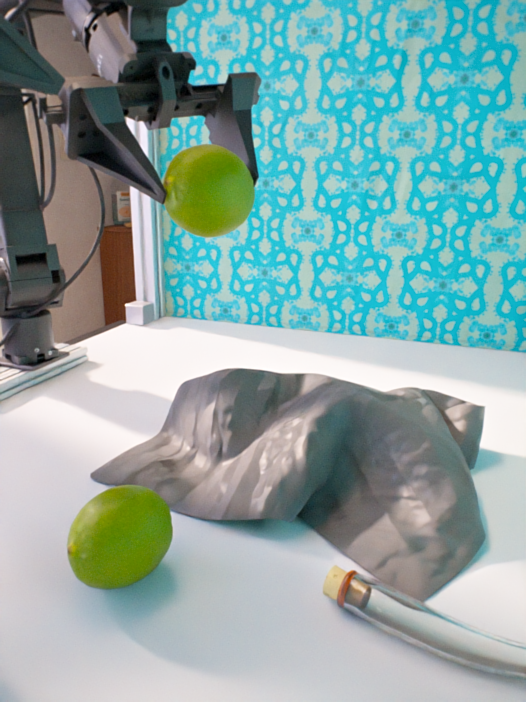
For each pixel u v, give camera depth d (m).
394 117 0.811
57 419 0.575
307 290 0.931
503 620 0.315
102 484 0.452
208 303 0.999
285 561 0.363
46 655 0.285
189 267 0.992
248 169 0.386
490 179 0.792
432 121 0.796
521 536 0.393
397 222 0.852
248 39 0.848
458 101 0.778
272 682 0.273
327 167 0.863
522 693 0.268
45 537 0.382
